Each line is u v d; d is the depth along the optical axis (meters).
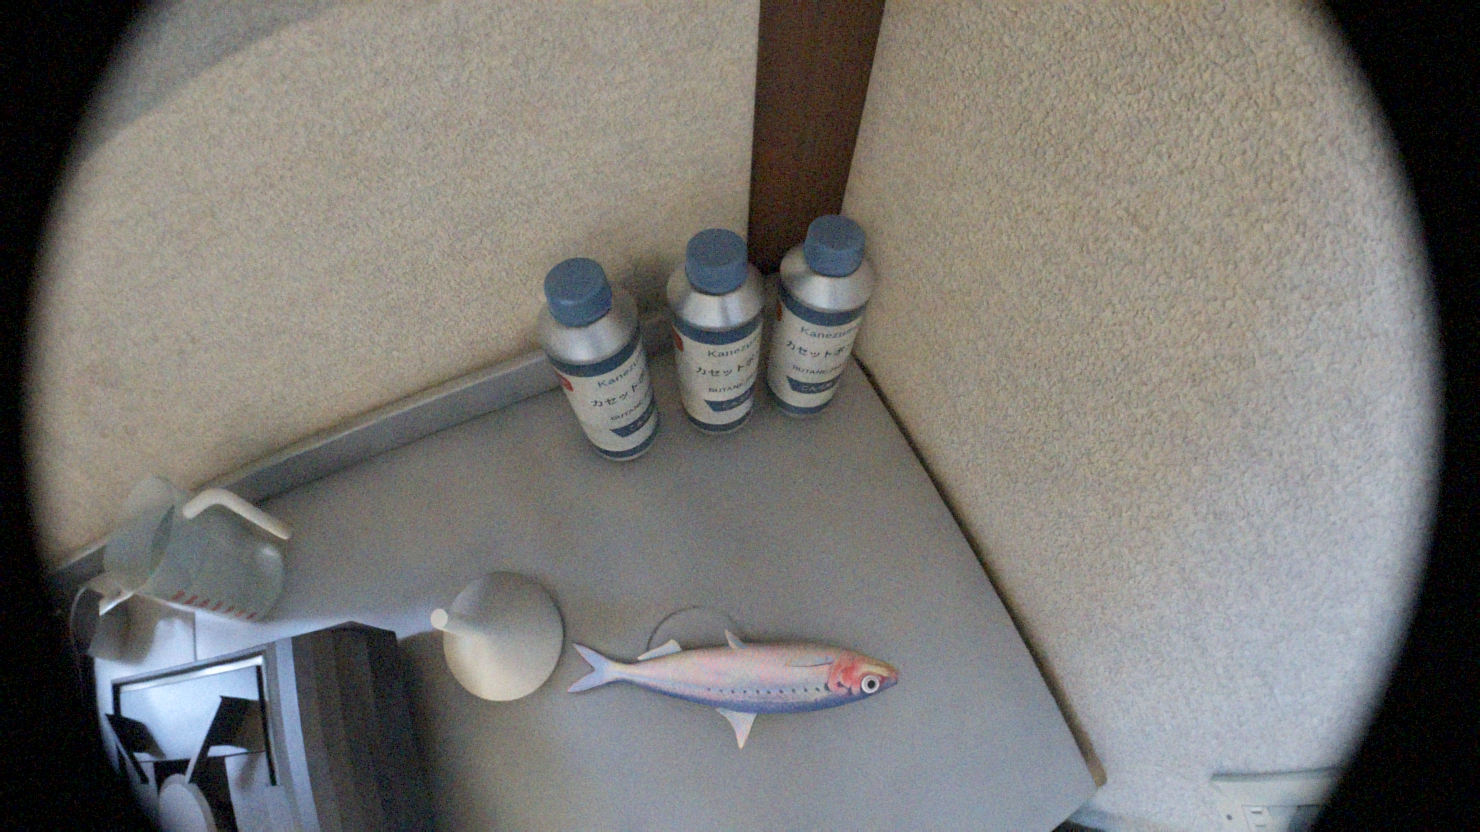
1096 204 0.216
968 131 0.279
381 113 0.228
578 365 0.306
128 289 0.199
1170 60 0.147
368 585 0.365
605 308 0.297
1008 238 0.284
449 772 0.297
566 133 0.295
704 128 0.335
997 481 0.372
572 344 0.298
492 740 0.313
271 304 0.279
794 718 0.332
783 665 0.322
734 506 0.415
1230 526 0.187
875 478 0.430
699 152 0.350
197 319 0.250
